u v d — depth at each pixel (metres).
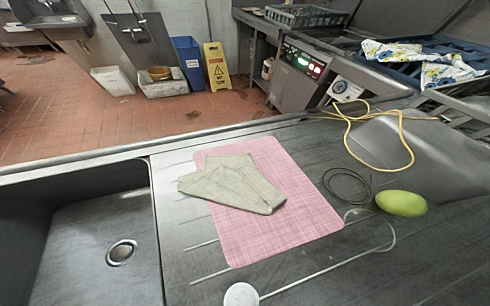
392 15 1.007
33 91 2.023
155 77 1.811
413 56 0.620
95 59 1.740
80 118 1.698
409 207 0.270
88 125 1.632
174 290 0.239
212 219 0.305
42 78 2.242
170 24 1.651
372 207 0.326
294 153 0.415
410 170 0.351
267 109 1.862
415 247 0.281
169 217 0.306
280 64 1.315
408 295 0.240
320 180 0.365
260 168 0.379
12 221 0.405
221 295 0.236
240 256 0.265
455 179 0.291
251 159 0.385
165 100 1.946
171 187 0.347
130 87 1.917
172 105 1.881
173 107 1.856
